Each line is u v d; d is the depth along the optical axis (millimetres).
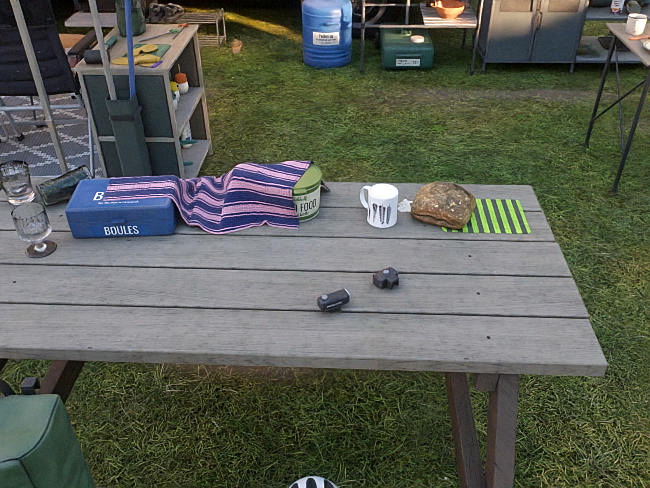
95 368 2272
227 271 1542
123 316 1414
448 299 1451
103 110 2806
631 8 4251
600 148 3587
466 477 1458
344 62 4661
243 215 1705
